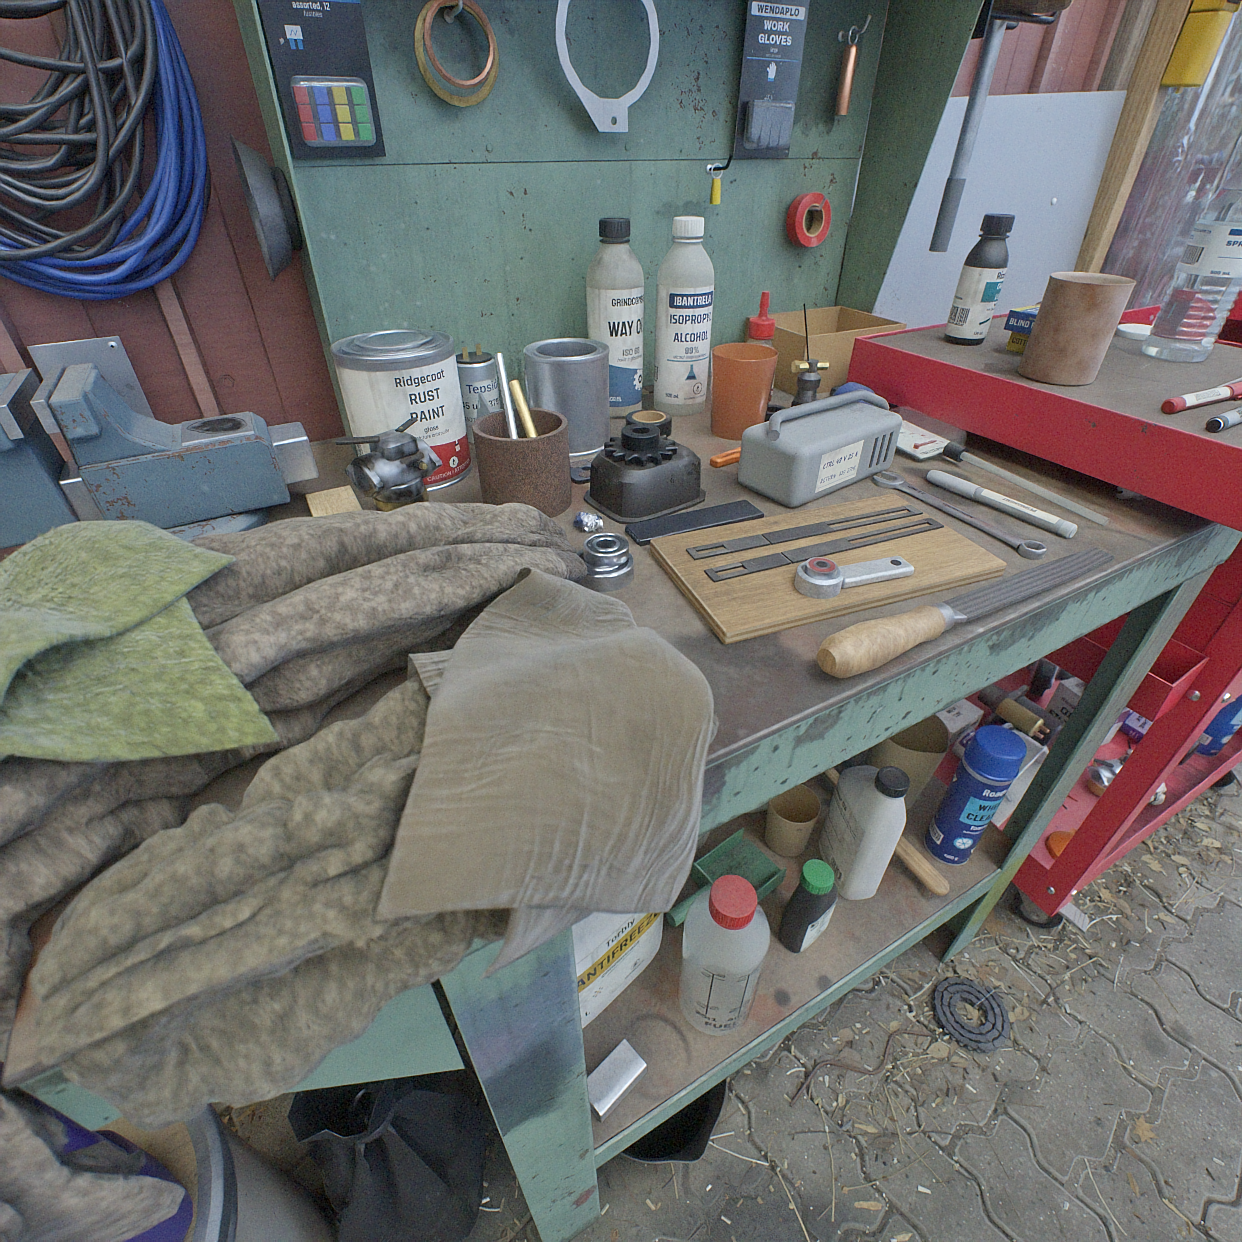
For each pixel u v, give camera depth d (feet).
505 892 0.758
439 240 2.168
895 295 3.347
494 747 0.846
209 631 0.993
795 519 1.760
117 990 0.675
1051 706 4.495
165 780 0.936
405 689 1.003
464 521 1.268
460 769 0.820
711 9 2.193
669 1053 2.444
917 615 1.338
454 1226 2.447
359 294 2.136
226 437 1.647
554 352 2.263
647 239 2.517
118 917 0.700
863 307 3.004
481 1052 1.334
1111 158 3.559
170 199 1.752
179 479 1.621
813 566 1.452
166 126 1.682
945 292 3.494
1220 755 4.372
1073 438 1.910
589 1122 1.953
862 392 2.061
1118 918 3.819
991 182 3.281
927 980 3.553
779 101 2.400
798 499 1.864
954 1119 3.036
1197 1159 2.896
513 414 1.861
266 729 0.902
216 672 0.907
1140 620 2.383
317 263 2.034
